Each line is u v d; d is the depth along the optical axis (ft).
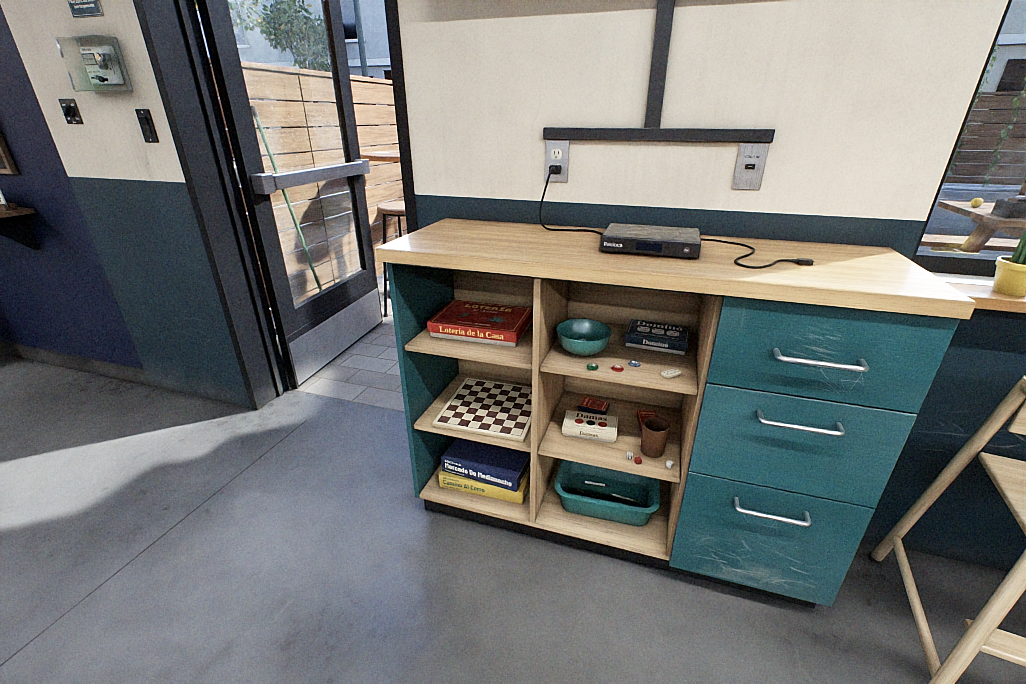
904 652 4.087
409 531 5.277
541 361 4.168
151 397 7.794
